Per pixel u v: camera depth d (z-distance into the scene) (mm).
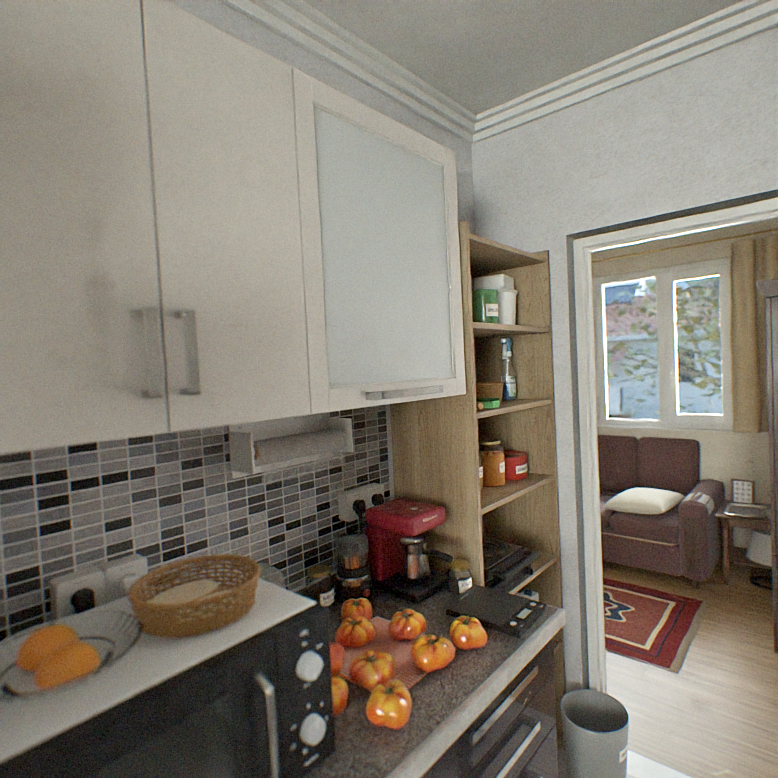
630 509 3594
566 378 1950
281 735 776
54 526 979
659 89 1683
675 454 3995
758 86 1510
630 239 1802
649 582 3462
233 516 1274
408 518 1413
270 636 766
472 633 1164
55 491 981
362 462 1630
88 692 646
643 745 2014
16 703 631
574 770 1770
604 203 1820
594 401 1933
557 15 1492
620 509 3647
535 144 1977
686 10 1498
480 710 1010
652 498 3537
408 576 1469
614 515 3663
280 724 776
